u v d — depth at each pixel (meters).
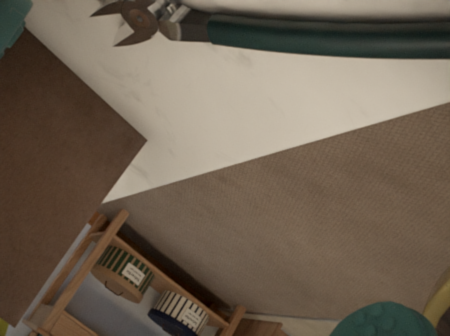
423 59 0.128
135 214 2.736
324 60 0.158
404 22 0.131
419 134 1.232
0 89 0.223
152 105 0.232
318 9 0.143
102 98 0.250
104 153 0.247
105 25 0.201
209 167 0.251
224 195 2.031
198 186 2.085
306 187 1.688
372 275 1.937
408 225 1.558
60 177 0.234
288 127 0.195
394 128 1.263
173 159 0.263
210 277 2.937
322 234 1.882
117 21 0.195
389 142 1.314
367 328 0.102
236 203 2.034
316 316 2.595
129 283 2.737
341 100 0.168
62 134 0.237
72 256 2.891
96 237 2.897
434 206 1.418
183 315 2.895
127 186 0.325
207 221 2.318
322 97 0.172
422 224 1.515
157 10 0.168
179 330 2.915
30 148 0.228
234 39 0.157
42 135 0.231
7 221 0.217
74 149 0.239
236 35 0.156
